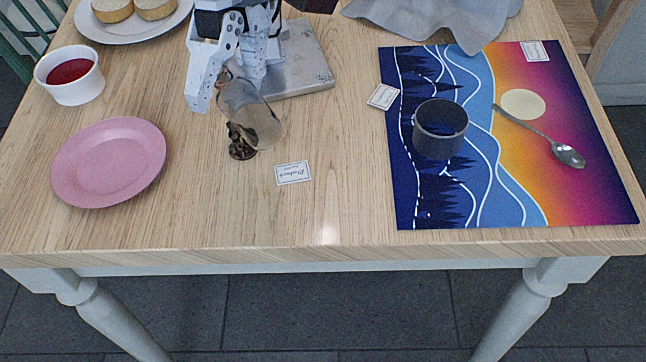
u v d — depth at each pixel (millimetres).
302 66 692
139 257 559
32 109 691
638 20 1356
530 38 722
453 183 571
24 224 576
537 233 532
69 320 1311
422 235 538
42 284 665
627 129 1594
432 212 549
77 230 567
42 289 678
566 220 534
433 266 665
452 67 688
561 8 1260
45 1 1529
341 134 632
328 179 590
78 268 675
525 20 748
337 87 683
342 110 657
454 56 701
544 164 580
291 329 1263
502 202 552
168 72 722
